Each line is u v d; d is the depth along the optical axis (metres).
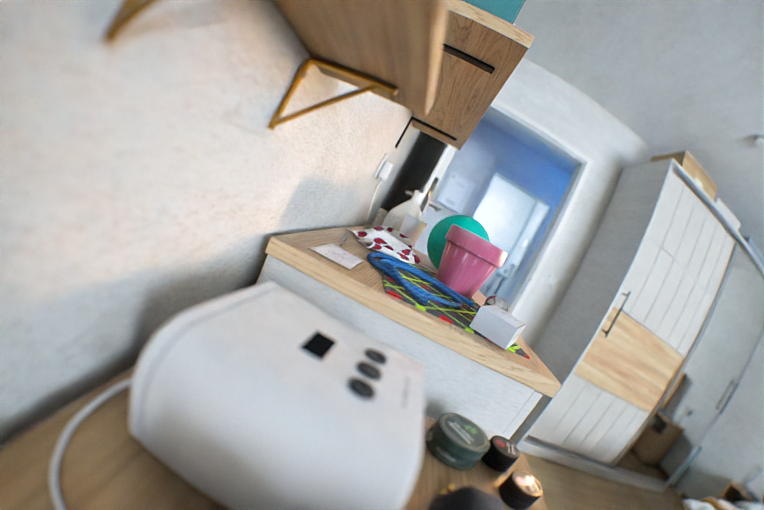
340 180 0.661
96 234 0.149
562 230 2.239
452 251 0.689
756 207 1.452
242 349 0.178
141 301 0.225
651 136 1.904
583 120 2.081
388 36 0.180
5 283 0.088
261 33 0.195
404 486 0.148
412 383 0.246
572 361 1.811
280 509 0.143
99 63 0.093
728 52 0.726
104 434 0.139
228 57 0.181
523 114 2.109
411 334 0.415
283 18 0.204
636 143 2.060
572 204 2.185
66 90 0.084
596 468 1.881
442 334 0.406
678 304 1.684
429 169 2.249
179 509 0.131
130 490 0.120
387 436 0.170
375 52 0.214
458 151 3.885
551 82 2.054
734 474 1.444
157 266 0.230
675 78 1.194
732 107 0.993
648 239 1.642
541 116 2.112
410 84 0.251
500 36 0.388
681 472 1.990
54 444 0.106
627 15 1.038
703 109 1.215
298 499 0.140
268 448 0.144
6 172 0.071
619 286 1.677
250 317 0.216
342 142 0.539
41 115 0.077
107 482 0.114
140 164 0.162
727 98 0.976
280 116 0.283
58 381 0.144
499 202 6.240
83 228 0.136
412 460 0.161
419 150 1.995
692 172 1.566
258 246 0.430
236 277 0.406
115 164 0.141
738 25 0.550
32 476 0.079
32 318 0.112
